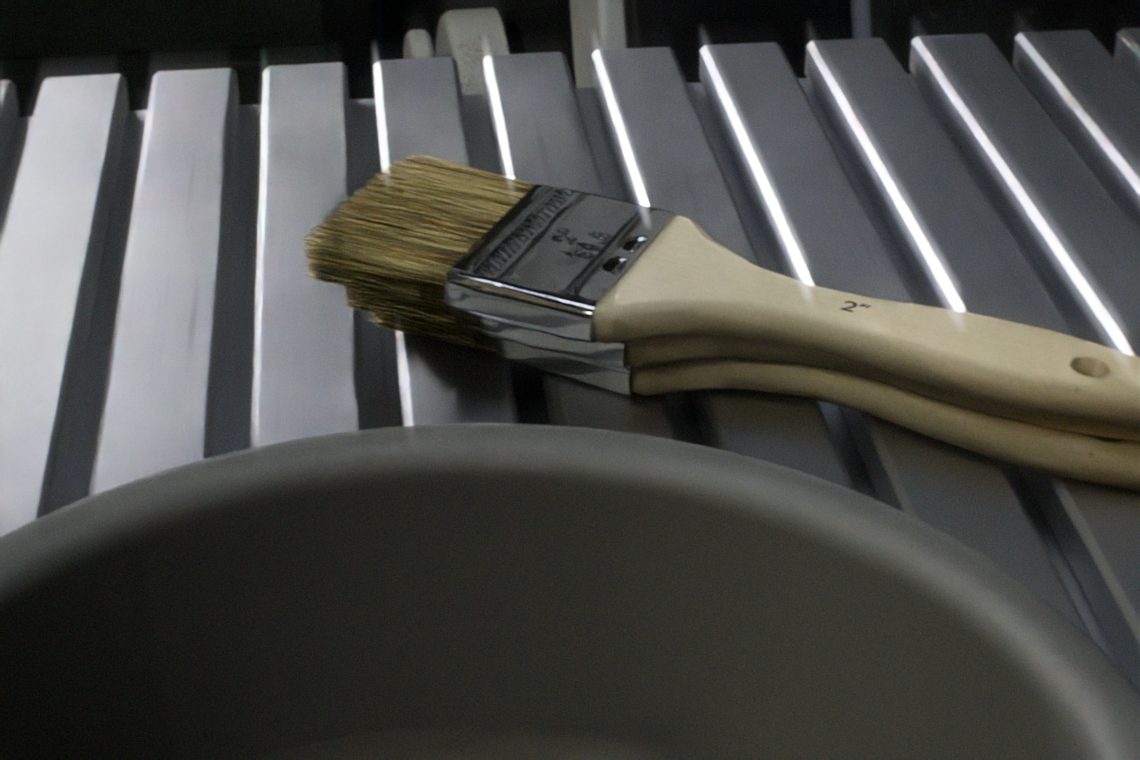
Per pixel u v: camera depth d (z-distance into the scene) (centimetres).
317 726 32.4
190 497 29.9
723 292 44.2
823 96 62.1
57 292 50.3
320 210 54.0
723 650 31.2
